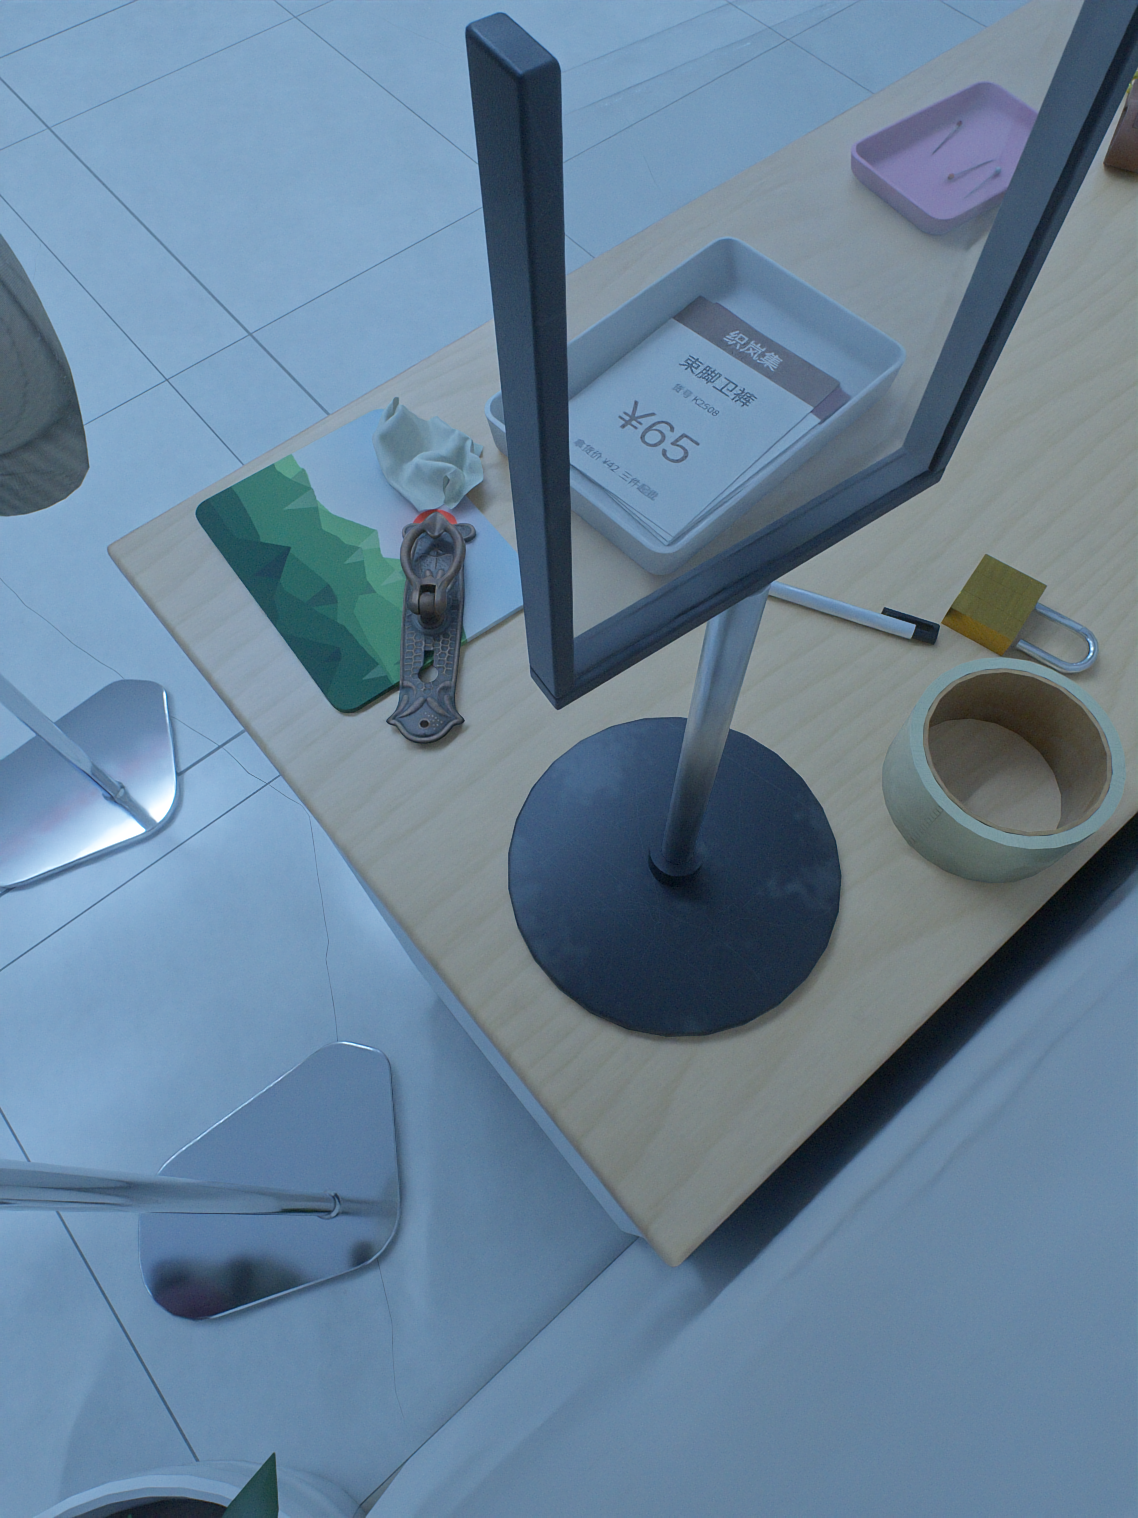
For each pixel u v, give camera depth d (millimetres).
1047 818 457
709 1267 486
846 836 453
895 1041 414
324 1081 1253
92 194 2009
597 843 443
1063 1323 143
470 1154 1231
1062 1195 187
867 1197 328
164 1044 1289
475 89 110
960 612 488
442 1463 734
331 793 463
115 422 1747
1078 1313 142
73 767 1315
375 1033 1294
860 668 491
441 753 472
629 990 416
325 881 1384
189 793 1441
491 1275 1174
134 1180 657
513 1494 385
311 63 2196
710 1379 287
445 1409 1117
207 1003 1312
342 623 499
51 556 1623
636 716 480
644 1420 311
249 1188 886
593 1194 1126
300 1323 1153
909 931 434
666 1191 390
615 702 483
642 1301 591
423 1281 1171
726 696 287
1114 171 653
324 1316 1156
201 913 1364
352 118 2112
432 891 442
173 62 2199
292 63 2196
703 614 233
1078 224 631
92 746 1457
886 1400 171
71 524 1651
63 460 278
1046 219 187
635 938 424
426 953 431
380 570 513
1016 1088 291
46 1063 1279
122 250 1937
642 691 486
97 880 1385
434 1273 1175
